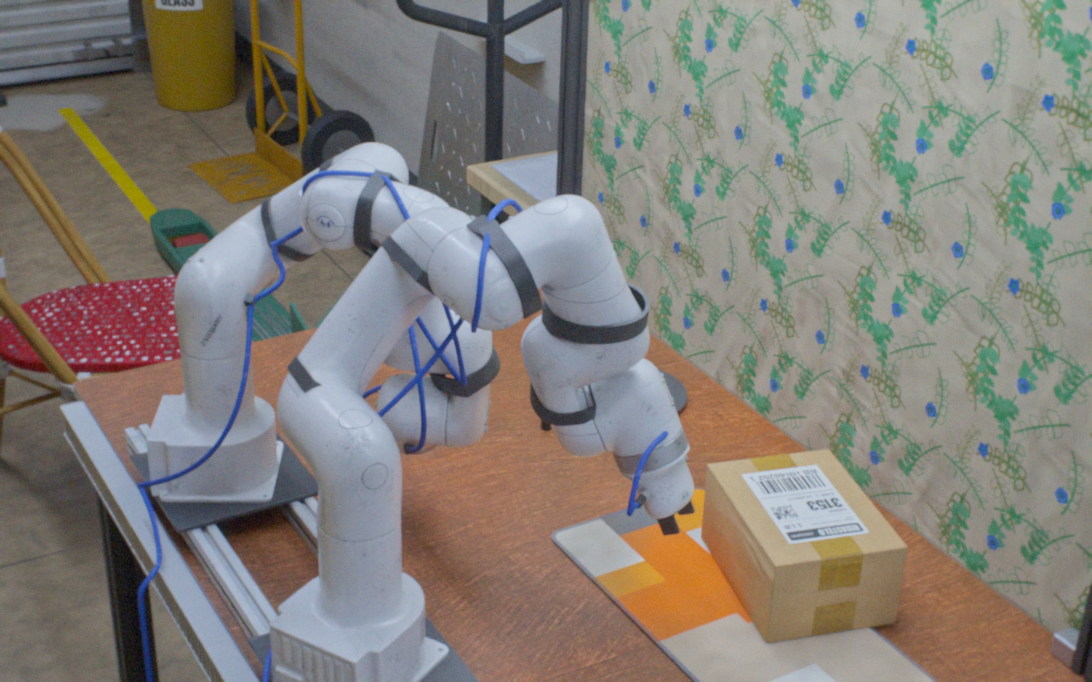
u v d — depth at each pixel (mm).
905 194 1770
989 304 1692
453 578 1774
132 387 2131
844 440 1965
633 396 1583
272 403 2104
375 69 4944
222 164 5123
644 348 1551
